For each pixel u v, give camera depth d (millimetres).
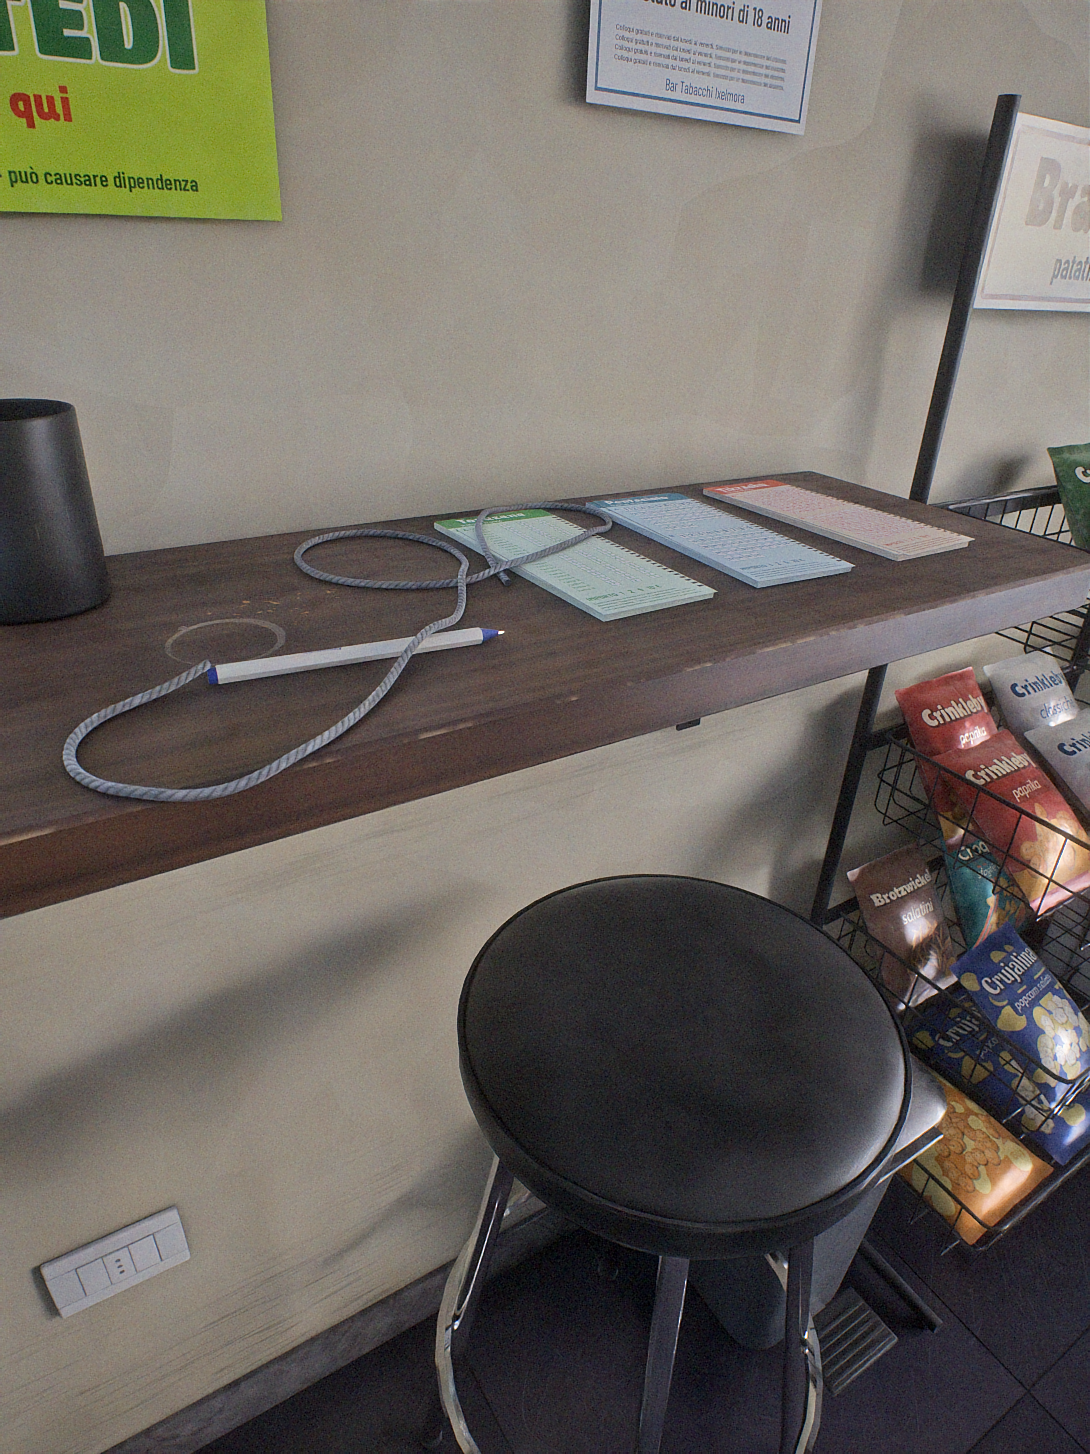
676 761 946
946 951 1176
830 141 713
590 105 596
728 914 754
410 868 808
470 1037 641
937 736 1014
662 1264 618
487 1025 643
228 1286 923
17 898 301
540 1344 1130
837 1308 1119
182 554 552
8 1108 688
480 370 637
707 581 545
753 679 464
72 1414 880
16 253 466
